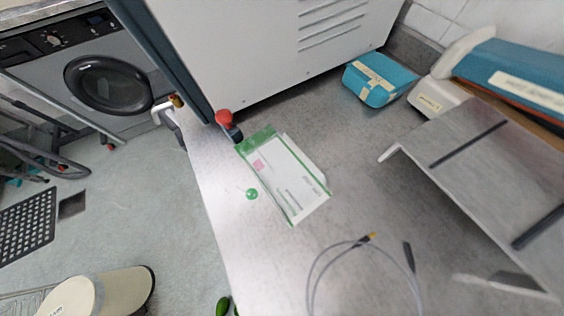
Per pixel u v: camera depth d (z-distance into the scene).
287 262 0.268
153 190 1.313
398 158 0.330
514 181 0.225
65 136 1.479
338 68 0.453
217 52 0.268
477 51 0.256
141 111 1.341
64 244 1.184
